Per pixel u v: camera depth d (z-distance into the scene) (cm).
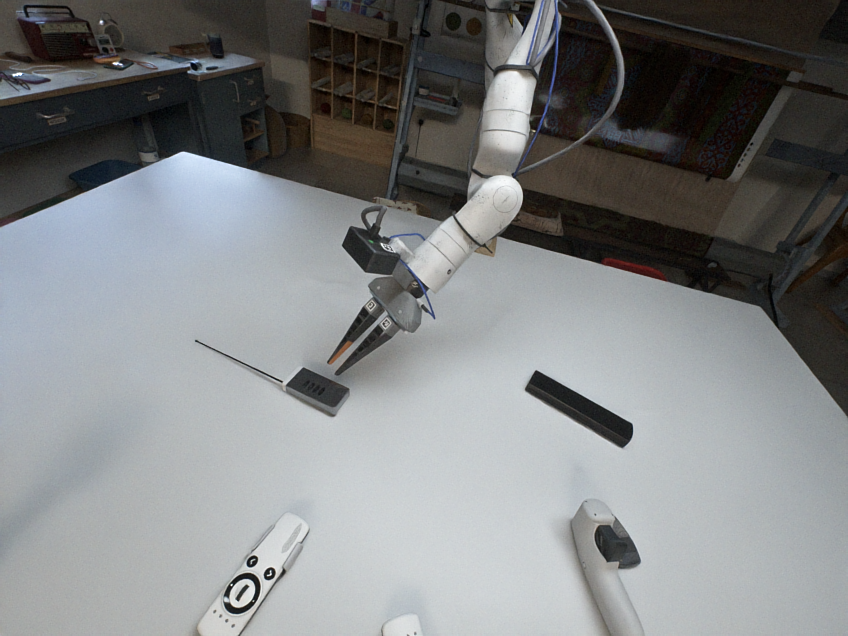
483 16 287.4
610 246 248.8
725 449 69.8
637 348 87.4
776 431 75.7
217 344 66.2
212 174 111.7
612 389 76.0
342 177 318.0
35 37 154.5
